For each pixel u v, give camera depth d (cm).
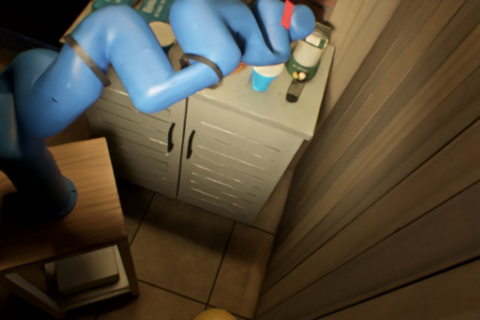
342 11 119.6
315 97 116.9
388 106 90.6
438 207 54.2
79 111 64.0
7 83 70.8
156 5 117.2
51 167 79.6
